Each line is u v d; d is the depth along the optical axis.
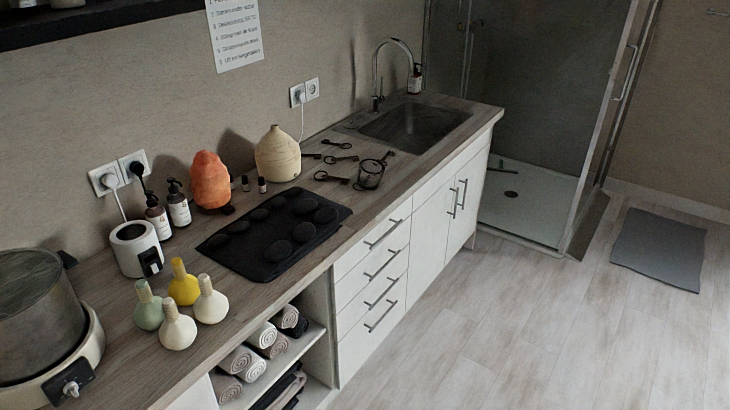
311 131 1.974
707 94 2.695
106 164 1.262
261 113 1.697
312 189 1.607
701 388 1.945
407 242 1.861
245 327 1.091
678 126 2.861
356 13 1.965
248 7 1.489
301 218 1.438
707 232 2.873
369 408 1.886
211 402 1.140
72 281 1.220
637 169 3.124
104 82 1.193
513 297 2.412
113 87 1.217
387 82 2.354
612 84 2.084
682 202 3.040
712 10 2.497
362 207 1.511
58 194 1.188
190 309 1.136
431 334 2.209
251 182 1.649
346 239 1.369
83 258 1.302
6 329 0.802
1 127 1.034
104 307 1.141
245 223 1.379
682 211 3.065
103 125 1.228
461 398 1.922
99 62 1.167
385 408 1.886
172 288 1.115
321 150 1.857
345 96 2.094
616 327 2.235
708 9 2.507
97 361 0.976
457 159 2.030
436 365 2.061
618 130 3.074
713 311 2.315
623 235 2.836
